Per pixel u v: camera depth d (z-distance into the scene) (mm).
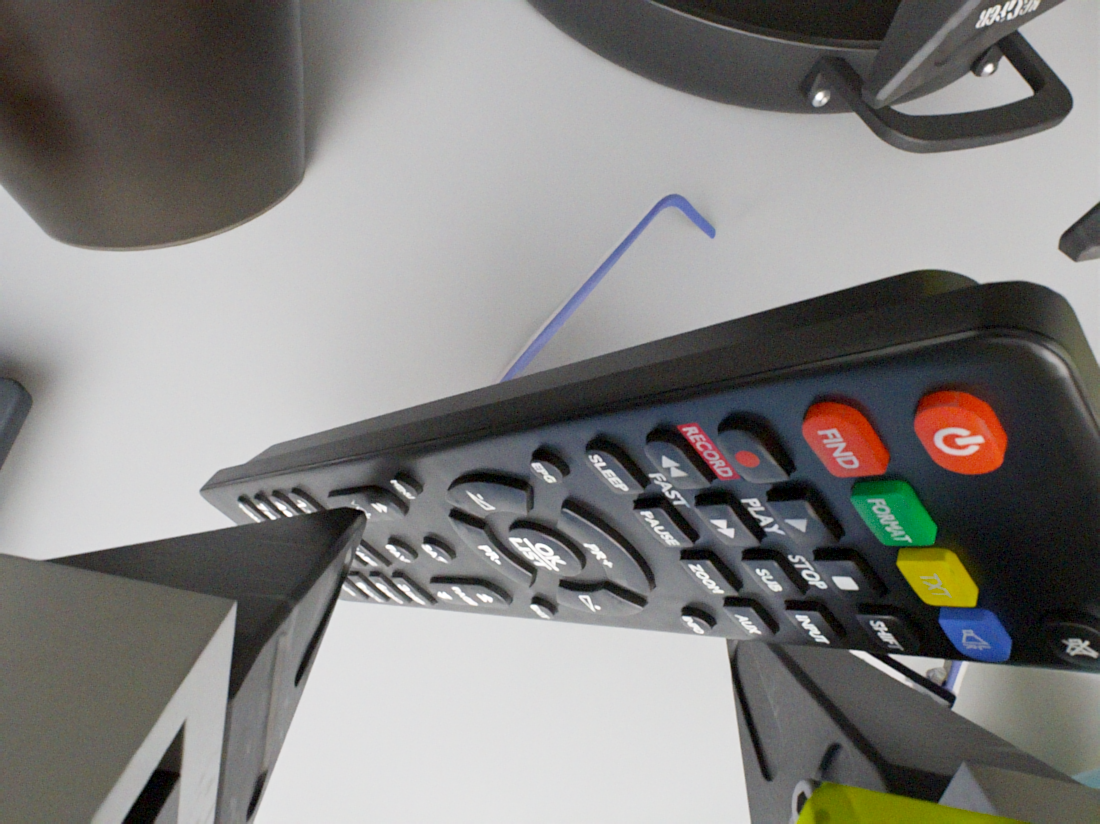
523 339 265
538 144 314
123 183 231
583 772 200
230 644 60
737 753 207
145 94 207
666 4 292
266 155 255
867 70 305
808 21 368
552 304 274
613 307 277
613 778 200
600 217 298
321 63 321
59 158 218
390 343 257
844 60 296
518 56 339
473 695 206
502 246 284
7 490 217
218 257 266
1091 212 106
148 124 216
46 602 54
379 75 322
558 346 266
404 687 205
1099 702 227
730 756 207
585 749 203
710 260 294
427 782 194
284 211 280
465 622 215
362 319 261
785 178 322
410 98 317
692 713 211
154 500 221
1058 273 315
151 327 249
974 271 309
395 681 205
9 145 213
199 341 249
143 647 52
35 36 183
